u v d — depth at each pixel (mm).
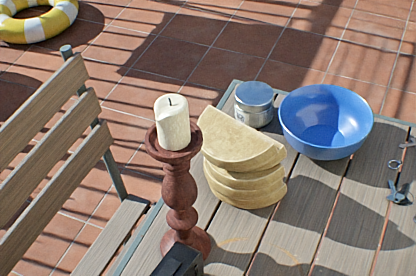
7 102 2293
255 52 2446
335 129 1040
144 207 1294
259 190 887
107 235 1243
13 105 2278
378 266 840
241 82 1156
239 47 2476
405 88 2242
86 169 1152
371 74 2311
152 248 884
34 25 2502
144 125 2158
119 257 1200
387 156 995
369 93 2229
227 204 938
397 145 1012
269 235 891
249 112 1032
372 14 2620
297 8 2676
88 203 1905
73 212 1880
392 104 2179
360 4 2684
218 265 857
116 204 1897
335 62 2375
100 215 1867
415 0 2697
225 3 2732
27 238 1028
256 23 2601
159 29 2601
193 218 822
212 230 903
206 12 2683
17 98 2307
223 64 2397
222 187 901
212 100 2240
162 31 2589
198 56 2443
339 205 925
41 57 2497
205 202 943
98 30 2621
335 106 1049
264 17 2633
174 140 700
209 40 2522
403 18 2590
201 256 800
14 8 2694
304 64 2374
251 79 2320
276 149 828
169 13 2692
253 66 2379
